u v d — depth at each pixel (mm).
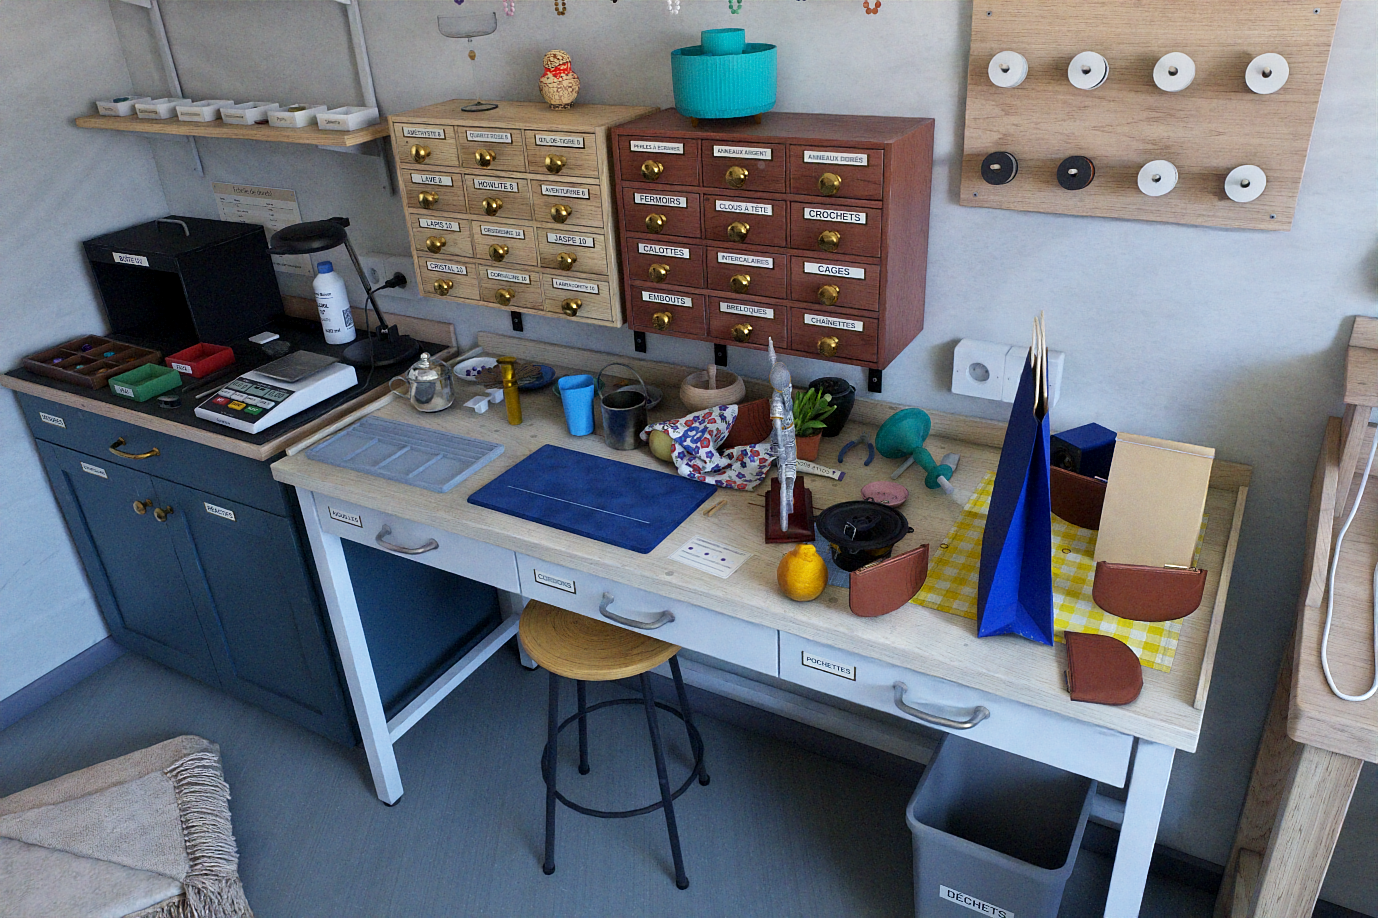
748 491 1690
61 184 2447
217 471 2092
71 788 2213
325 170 2336
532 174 1802
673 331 1797
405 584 2369
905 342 1690
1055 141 1515
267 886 2101
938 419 1809
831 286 1576
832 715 2191
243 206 2527
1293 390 1515
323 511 1896
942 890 1695
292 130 2067
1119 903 1352
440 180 1915
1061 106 1490
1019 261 1636
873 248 1542
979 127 1560
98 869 2030
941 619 1364
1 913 1950
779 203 1588
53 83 2388
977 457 1749
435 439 1898
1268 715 1671
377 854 2158
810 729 2320
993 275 1667
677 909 1998
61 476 2460
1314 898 1199
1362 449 1483
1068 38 1448
